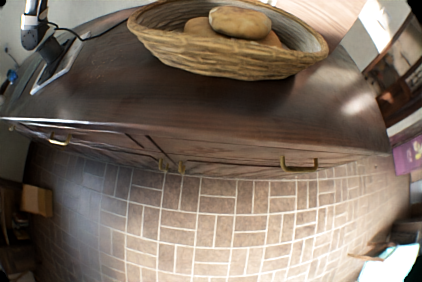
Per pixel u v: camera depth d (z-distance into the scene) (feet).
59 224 2.345
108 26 0.863
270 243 2.678
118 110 0.534
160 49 0.466
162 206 2.952
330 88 0.663
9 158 1.706
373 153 0.555
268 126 0.534
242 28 0.477
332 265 2.159
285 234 2.750
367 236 2.310
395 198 2.686
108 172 3.134
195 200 3.044
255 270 2.403
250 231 2.806
